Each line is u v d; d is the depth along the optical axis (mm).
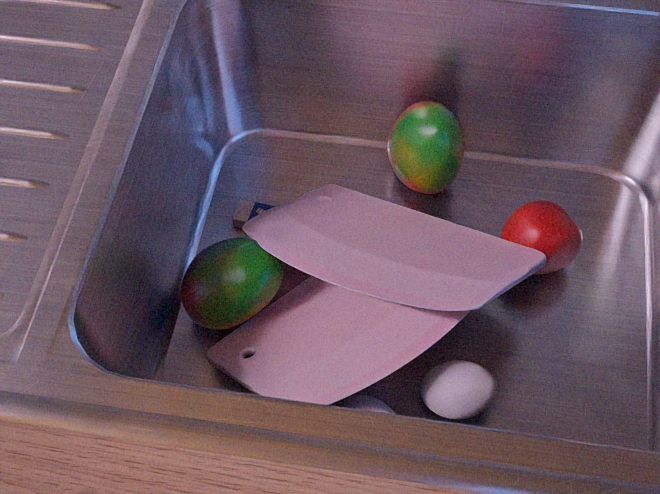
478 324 818
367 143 928
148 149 744
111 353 705
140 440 581
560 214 811
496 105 872
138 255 741
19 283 649
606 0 783
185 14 798
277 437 577
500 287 724
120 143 707
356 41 842
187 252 857
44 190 693
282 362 745
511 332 813
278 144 930
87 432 584
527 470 564
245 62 876
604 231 869
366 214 833
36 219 679
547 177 903
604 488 557
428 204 888
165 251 801
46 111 734
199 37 829
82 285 645
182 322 823
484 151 916
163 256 798
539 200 823
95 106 737
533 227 798
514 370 794
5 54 769
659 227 846
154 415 587
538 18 794
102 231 670
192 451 577
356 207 847
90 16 791
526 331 814
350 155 922
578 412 772
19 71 758
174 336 816
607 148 889
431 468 565
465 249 778
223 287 766
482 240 796
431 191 868
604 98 846
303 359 741
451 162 839
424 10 806
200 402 592
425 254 766
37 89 747
